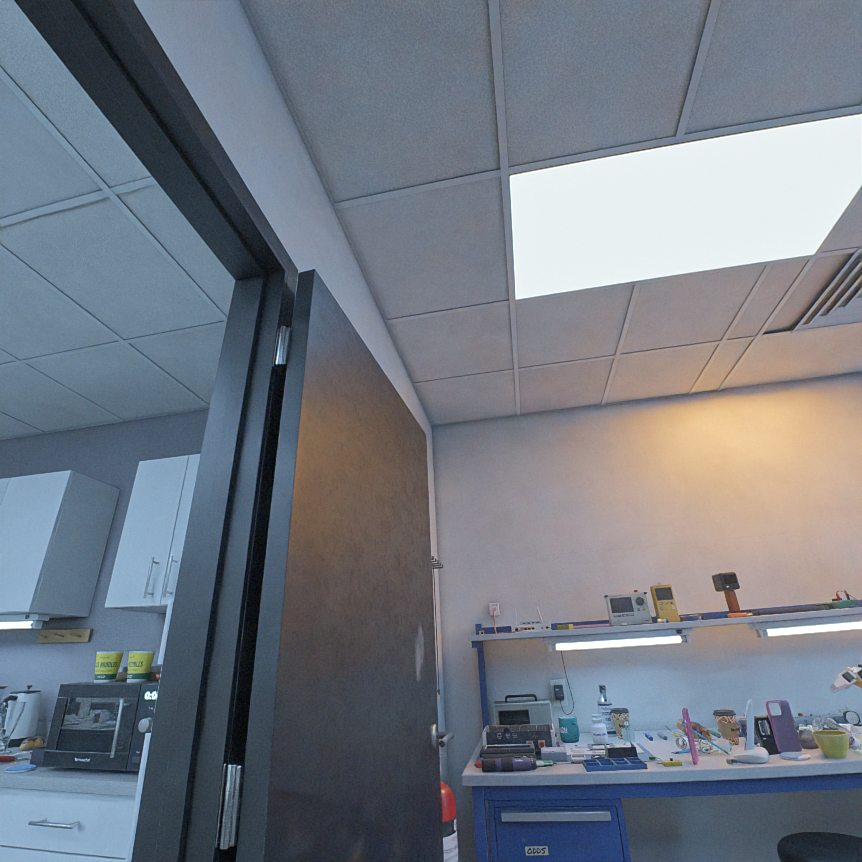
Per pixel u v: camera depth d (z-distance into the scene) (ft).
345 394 3.698
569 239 5.426
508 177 4.677
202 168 2.724
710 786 4.691
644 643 6.611
